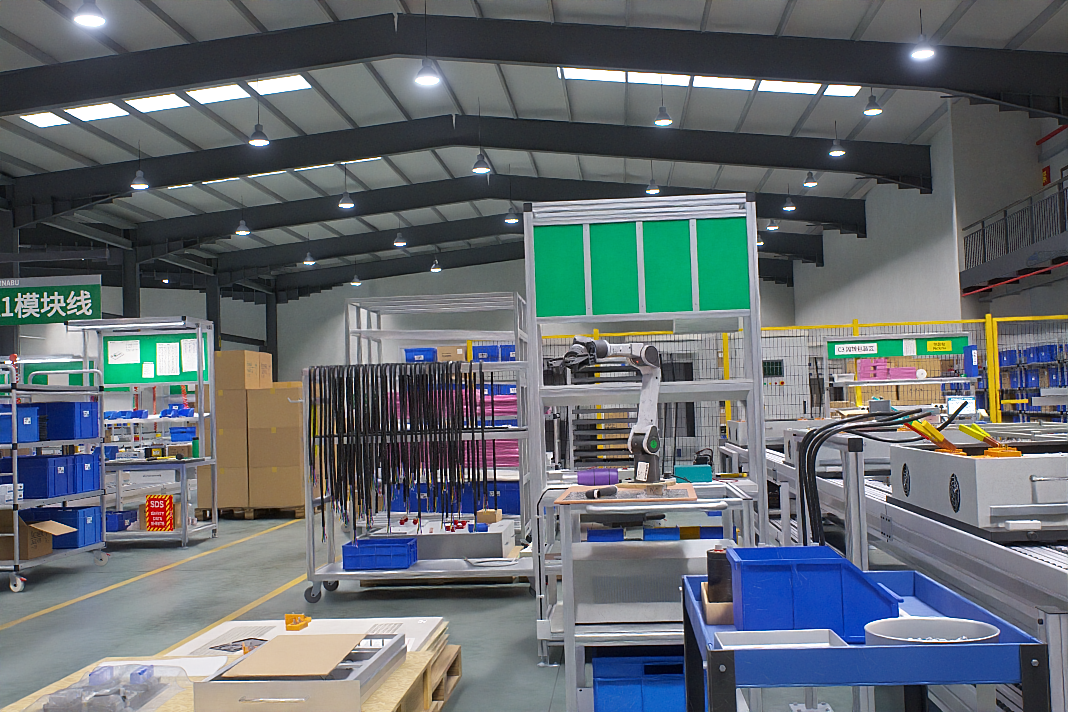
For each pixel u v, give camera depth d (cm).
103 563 910.0
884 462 577.5
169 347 1101.6
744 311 507.5
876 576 211.3
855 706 328.3
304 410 698.6
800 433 410.8
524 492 894.9
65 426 875.3
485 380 869.2
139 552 992.0
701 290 510.2
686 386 507.9
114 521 1034.2
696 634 179.8
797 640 170.8
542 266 515.6
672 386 508.3
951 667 147.9
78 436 880.8
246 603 704.0
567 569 333.2
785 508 654.2
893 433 578.7
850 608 171.8
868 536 452.0
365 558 704.8
